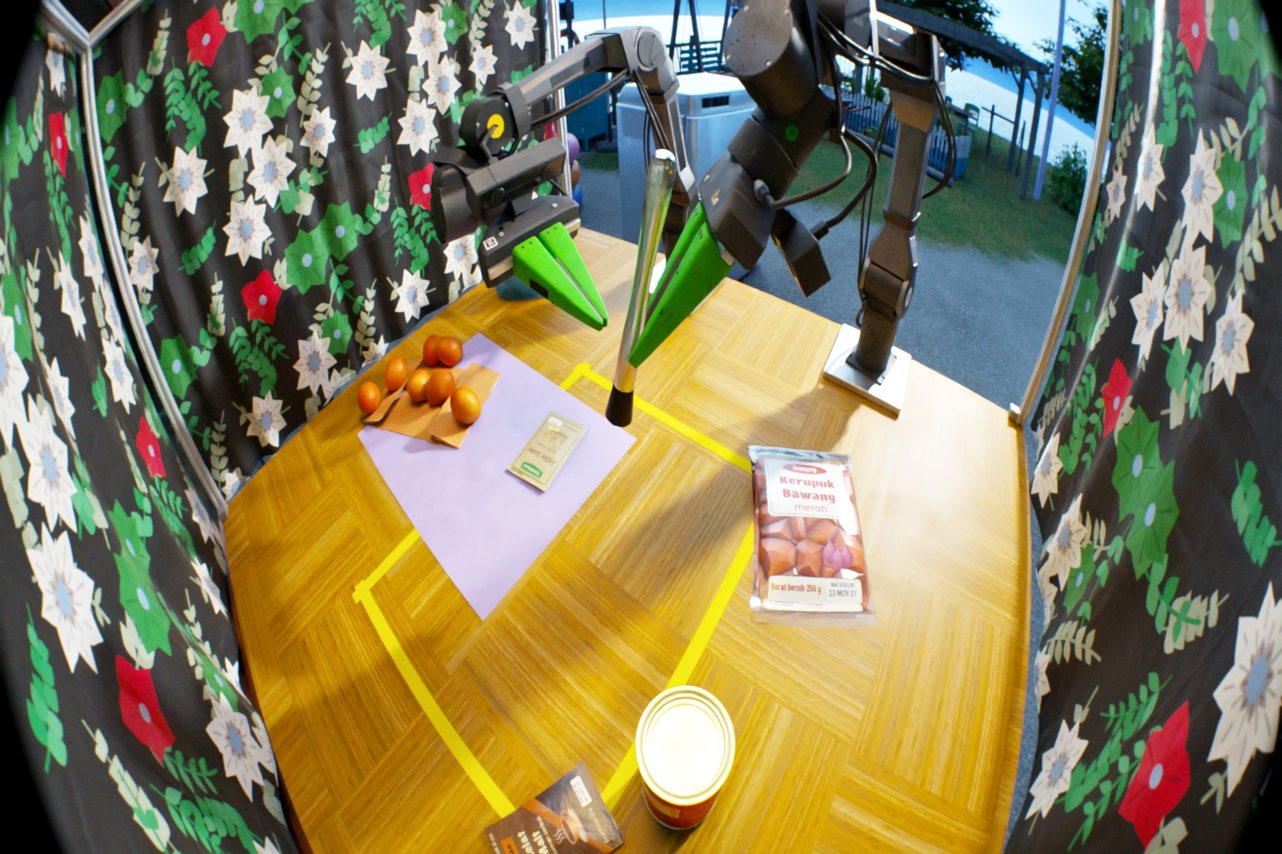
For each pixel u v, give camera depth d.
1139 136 0.244
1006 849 0.226
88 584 0.093
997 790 0.273
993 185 5.127
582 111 4.789
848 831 0.294
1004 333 2.392
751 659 0.421
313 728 0.339
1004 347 2.283
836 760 0.341
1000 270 3.060
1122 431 0.276
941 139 4.920
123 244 0.267
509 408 0.685
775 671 0.410
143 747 0.096
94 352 0.181
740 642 0.434
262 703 0.338
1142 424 0.239
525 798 0.332
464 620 0.453
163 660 0.174
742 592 0.473
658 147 0.742
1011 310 2.604
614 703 0.397
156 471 0.310
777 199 0.337
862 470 0.576
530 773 0.349
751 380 0.712
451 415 0.661
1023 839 0.209
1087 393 0.379
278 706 0.343
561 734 0.376
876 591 0.455
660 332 0.384
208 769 0.176
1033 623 1.135
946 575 0.453
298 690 0.363
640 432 0.643
